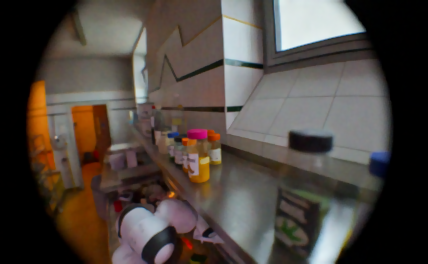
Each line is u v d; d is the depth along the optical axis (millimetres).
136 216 464
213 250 1051
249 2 847
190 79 1134
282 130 609
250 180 536
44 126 4487
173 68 1396
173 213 504
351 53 555
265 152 636
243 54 851
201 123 1068
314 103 578
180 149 749
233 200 428
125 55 3652
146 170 2097
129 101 4091
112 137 3955
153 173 2071
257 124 725
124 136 4118
